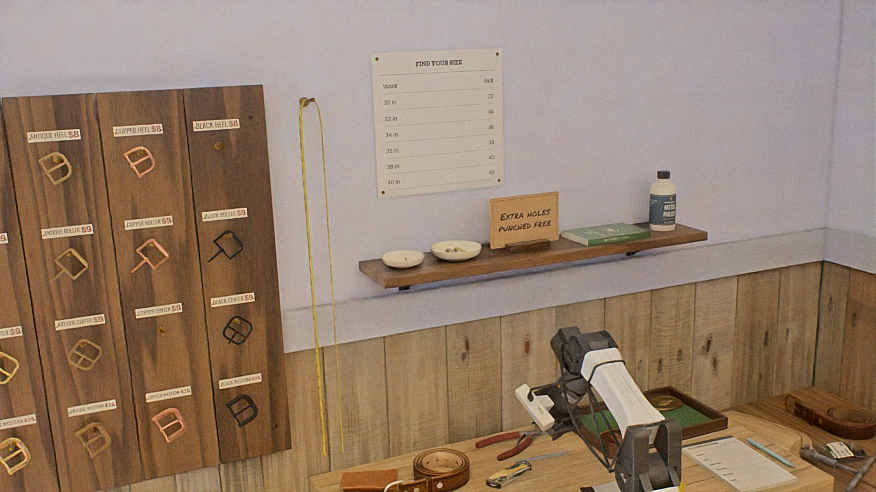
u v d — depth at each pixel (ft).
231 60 5.229
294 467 5.980
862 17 6.953
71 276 4.956
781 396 7.605
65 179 4.803
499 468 5.972
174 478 5.647
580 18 6.142
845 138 7.253
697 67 6.647
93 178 4.936
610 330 6.846
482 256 5.844
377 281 5.497
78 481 5.266
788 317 7.622
